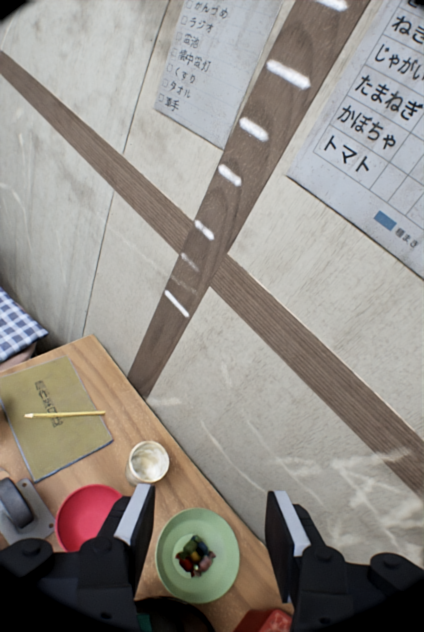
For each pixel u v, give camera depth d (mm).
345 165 300
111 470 533
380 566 70
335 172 309
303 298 377
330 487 435
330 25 265
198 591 433
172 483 561
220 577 459
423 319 297
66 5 497
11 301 829
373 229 302
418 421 327
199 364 543
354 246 321
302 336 392
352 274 331
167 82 406
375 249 308
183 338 550
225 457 577
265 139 346
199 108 387
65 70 550
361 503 407
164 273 531
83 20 479
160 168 465
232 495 603
